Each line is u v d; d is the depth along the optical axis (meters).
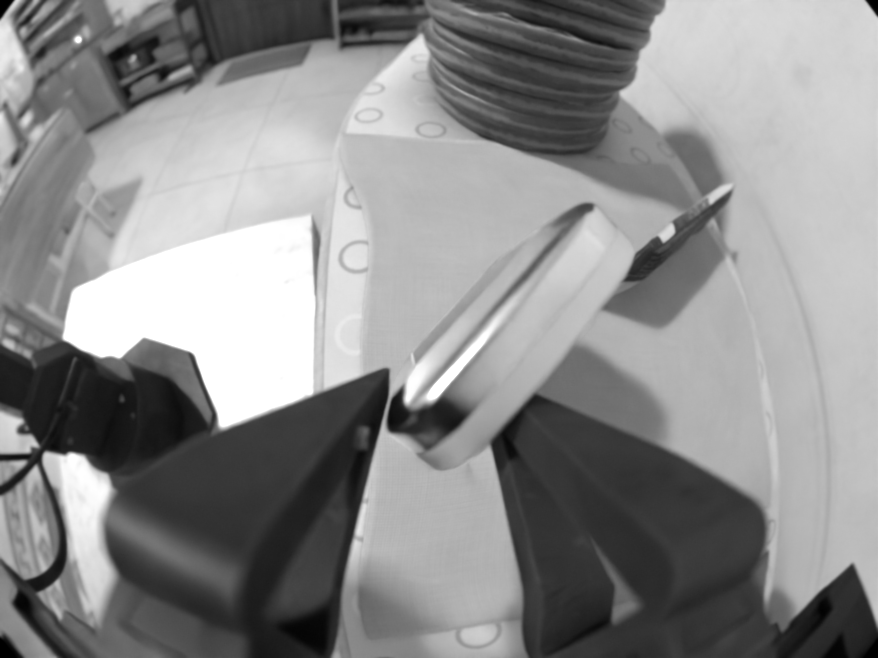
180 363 0.317
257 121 1.447
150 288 0.353
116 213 1.193
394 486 0.161
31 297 0.582
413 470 0.165
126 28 0.868
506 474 0.075
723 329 0.214
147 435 0.234
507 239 0.219
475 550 0.152
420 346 0.114
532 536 0.060
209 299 0.356
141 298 0.347
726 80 0.209
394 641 0.129
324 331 0.188
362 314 0.193
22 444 0.677
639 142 0.287
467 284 0.205
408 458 0.167
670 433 0.181
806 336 0.182
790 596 0.117
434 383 0.066
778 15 0.087
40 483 0.647
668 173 0.273
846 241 0.123
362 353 0.184
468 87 0.215
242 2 1.319
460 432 0.065
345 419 0.056
